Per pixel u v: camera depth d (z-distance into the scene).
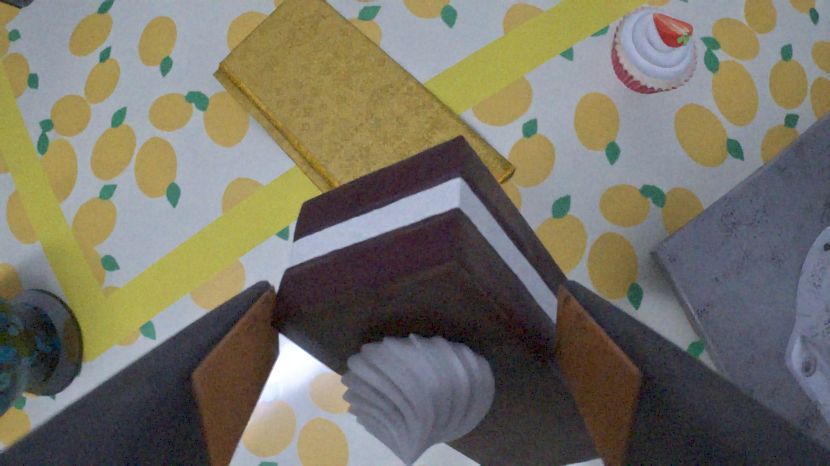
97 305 0.469
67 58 0.485
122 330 0.466
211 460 0.098
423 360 0.130
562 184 0.459
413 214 0.139
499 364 0.149
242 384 0.120
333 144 0.458
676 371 0.091
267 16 0.477
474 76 0.467
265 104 0.462
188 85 0.477
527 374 0.152
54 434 0.067
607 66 0.463
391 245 0.136
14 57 0.488
